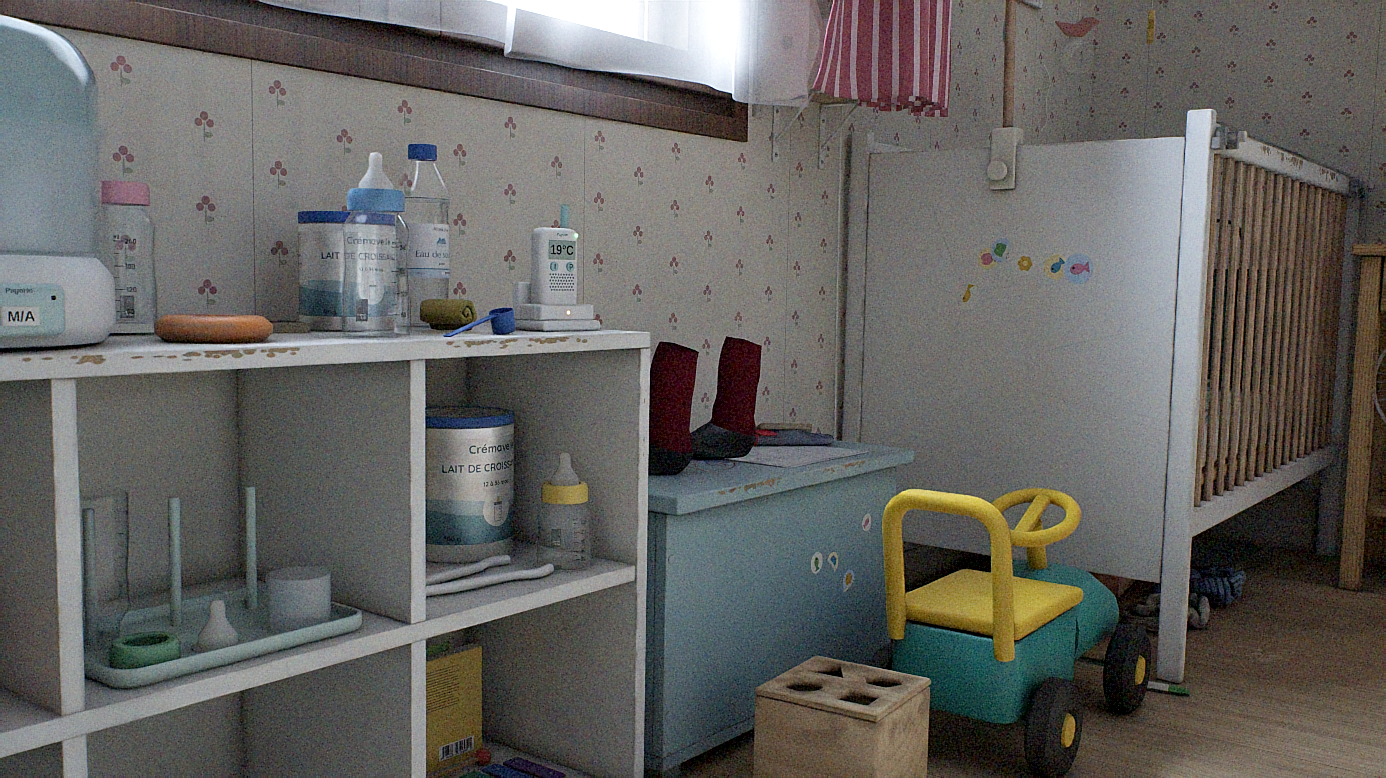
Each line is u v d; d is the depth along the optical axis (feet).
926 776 5.002
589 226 5.827
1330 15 9.588
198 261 4.275
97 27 3.917
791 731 4.739
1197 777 5.315
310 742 4.222
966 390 7.198
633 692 4.739
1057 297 6.827
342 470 4.013
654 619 4.993
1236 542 10.229
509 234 5.425
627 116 5.944
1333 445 9.496
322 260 4.193
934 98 6.515
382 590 3.925
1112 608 6.188
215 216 4.313
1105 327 6.673
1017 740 5.705
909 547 8.664
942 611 5.296
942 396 7.295
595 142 5.818
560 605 4.952
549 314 4.536
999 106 9.301
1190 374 6.406
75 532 2.994
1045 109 9.981
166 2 4.130
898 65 6.361
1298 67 9.749
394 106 4.885
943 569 9.039
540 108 5.518
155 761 4.221
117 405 4.025
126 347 3.188
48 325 2.937
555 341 4.241
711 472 5.464
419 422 3.814
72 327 3.037
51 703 3.029
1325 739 5.793
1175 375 6.453
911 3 6.321
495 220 5.353
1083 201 6.703
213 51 4.238
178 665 3.291
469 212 5.233
